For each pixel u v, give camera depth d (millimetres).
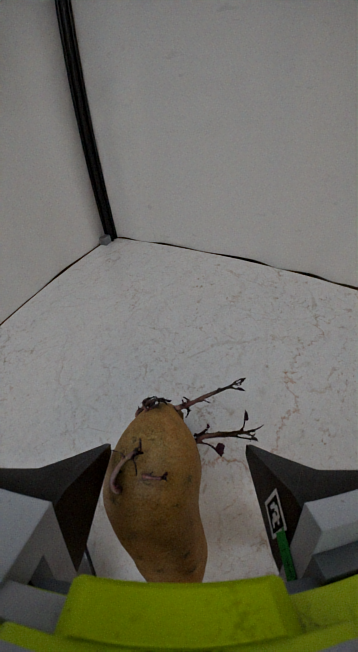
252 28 162
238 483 171
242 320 304
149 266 412
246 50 186
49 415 223
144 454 98
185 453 104
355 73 154
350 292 329
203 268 395
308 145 238
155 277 386
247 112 246
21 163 282
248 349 270
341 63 152
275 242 356
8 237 307
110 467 101
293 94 202
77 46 231
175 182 367
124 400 235
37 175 316
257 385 236
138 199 418
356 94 170
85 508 69
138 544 79
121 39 214
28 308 358
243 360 260
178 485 92
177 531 83
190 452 107
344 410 203
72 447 199
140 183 393
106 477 100
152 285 371
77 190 395
